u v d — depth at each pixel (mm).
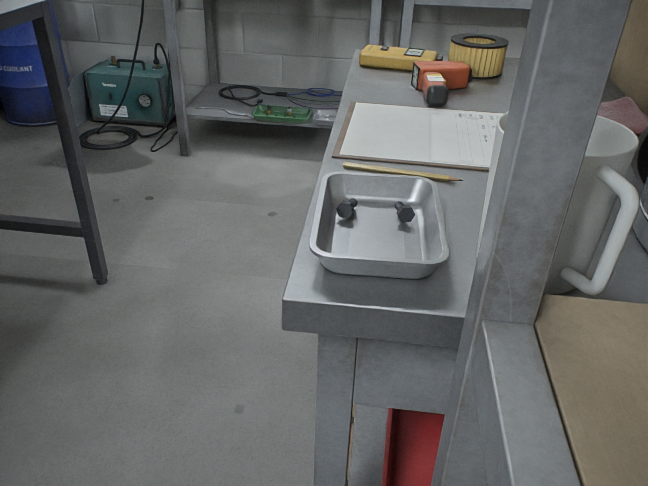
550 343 365
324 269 548
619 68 1082
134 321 1761
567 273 497
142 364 1608
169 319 1773
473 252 581
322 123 2649
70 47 3230
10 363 1601
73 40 3207
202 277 1962
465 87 1037
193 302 1846
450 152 785
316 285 526
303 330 525
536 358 353
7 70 2905
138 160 2745
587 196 462
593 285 465
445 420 481
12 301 1828
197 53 3158
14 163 2674
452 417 447
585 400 326
